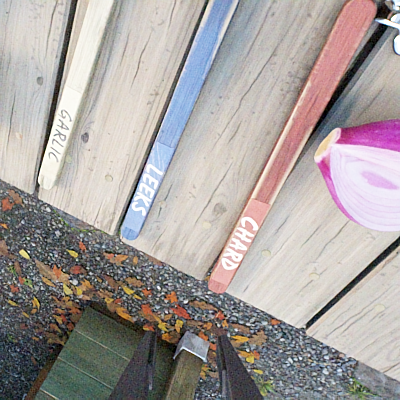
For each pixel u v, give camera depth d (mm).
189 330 1713
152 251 441
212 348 1707
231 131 336
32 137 425
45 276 1910
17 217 1781
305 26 276
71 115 376
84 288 1843
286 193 345
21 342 2338
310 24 275
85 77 350
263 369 1663
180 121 336
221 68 313
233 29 295
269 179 331
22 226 1800
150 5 309
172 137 347
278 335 1529
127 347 1723
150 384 199
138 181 416
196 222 398
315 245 359
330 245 353
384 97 280
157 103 349
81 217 458
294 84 298
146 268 1624
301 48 284
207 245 407
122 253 1635
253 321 1544
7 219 1819
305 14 273
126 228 423
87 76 349
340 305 382
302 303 398
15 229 1832
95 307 1845
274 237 372
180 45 316
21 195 1693
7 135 438
